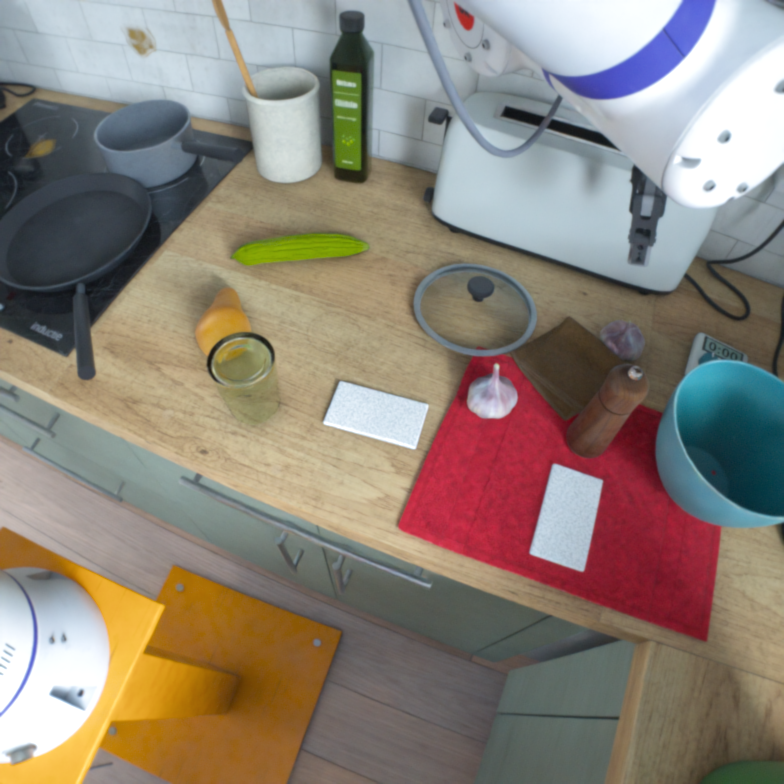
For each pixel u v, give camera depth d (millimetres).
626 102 234
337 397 640
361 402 638
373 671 1291
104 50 907
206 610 1339
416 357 683
